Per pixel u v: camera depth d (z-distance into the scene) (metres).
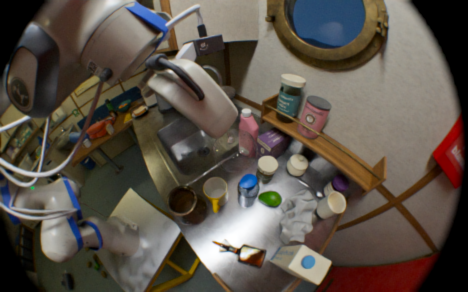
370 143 0.280
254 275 0.293
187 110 0.090
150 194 1.445
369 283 0.232
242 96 0.683
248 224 0.412
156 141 0.721
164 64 0.062
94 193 1.417
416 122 0.118
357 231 0.429
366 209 0.360
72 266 0.568
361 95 0.245
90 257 0.773
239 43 0.479
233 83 0.676
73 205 0.188
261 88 0.554
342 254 0.584
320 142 0.387
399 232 0.199
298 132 0.424
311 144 0.384
